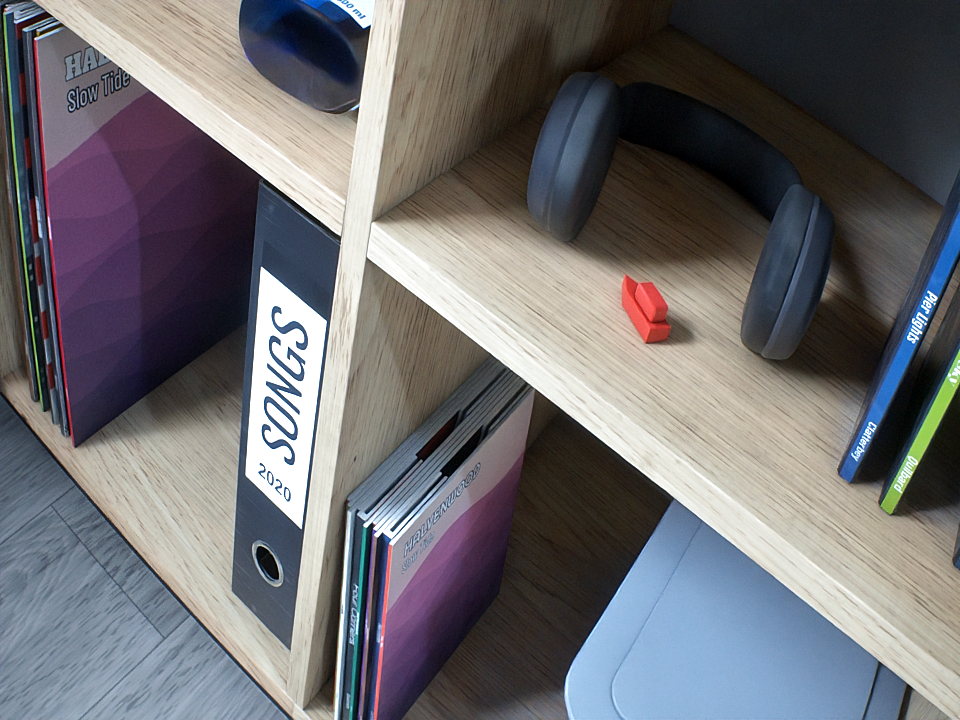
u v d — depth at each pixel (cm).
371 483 62.9
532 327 46.4
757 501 41.7
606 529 91.0
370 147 47.5
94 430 84.6
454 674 76.9
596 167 48.6
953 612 39.5
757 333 45.9
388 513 61.6
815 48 71.1
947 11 63.4
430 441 66.9
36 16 67.5
